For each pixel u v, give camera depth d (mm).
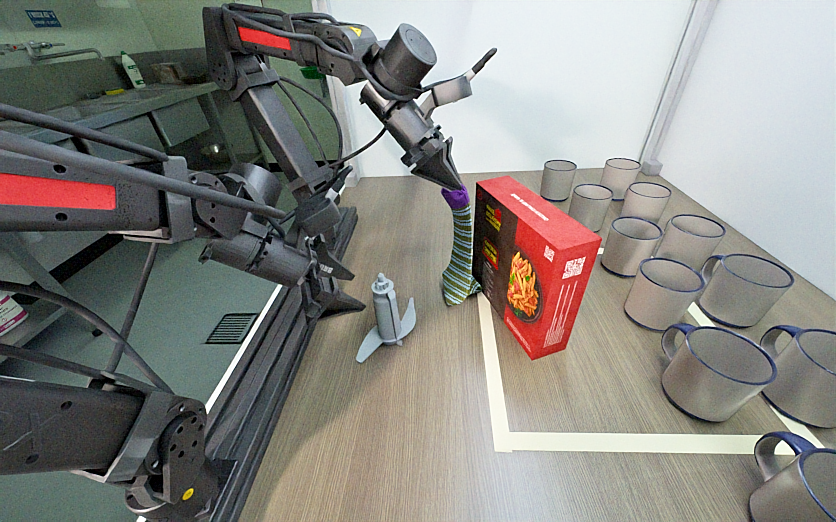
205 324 1645
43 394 200
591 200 706
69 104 2016
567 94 942
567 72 909
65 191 203
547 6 825
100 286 1963
